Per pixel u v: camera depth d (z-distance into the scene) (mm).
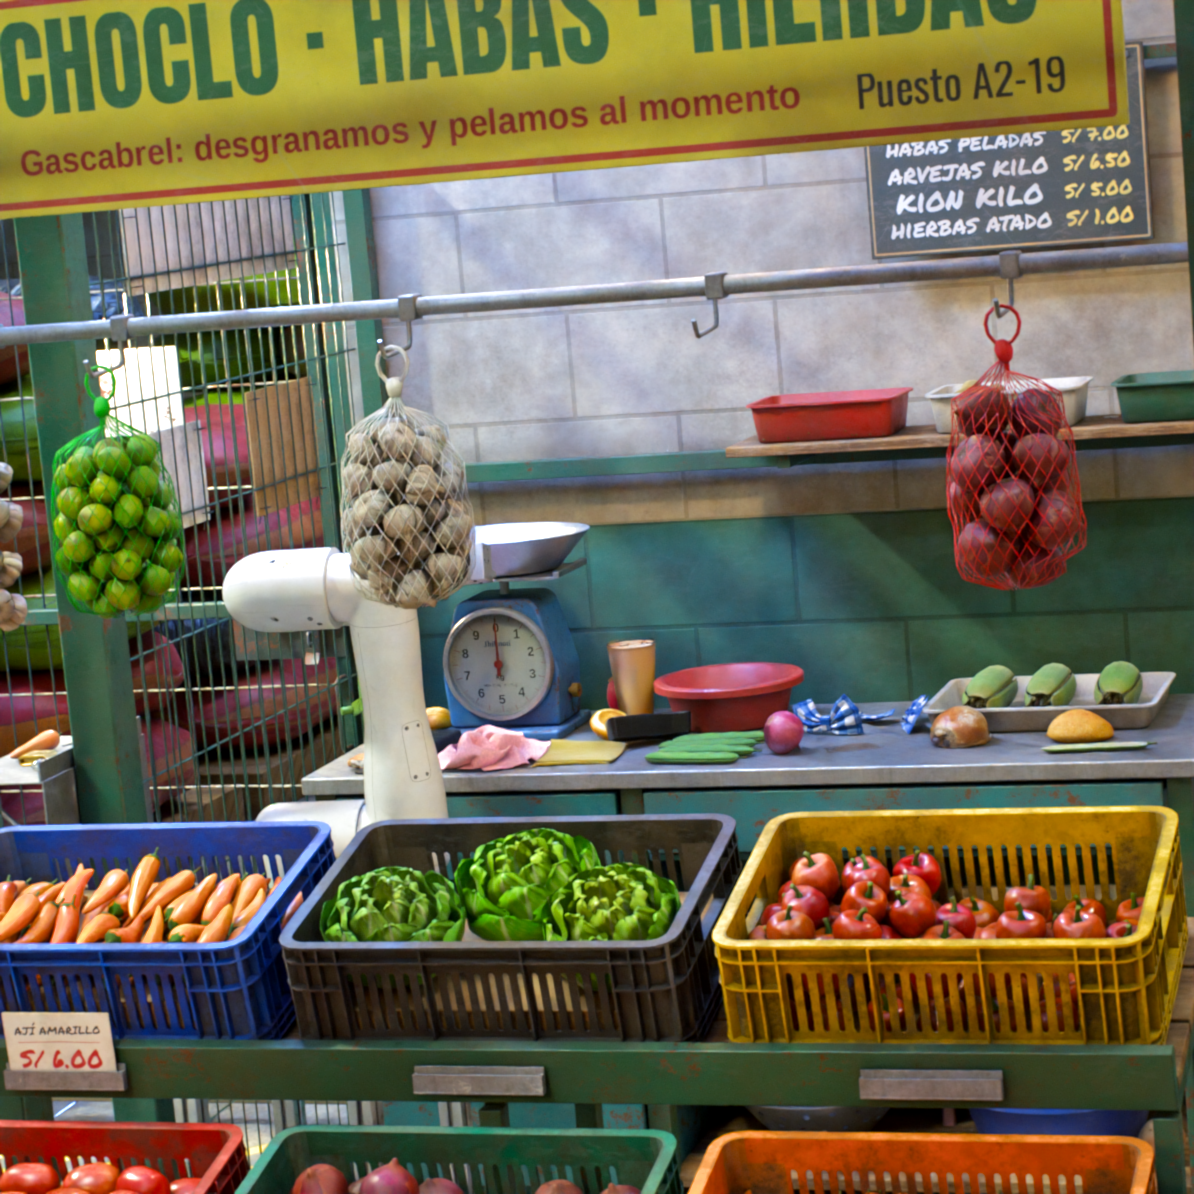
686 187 5817
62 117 4273
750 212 5788
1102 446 5607
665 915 3866
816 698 5901
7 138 4302
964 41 3893
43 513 8284
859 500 5815
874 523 5813
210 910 4131
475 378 6001
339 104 4151
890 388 5681
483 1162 3869
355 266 5973
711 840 4104
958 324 5707
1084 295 5630
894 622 5832
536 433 5982
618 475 5947
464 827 4199
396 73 4120
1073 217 5550
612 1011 3863
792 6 3950
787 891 3962
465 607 5738
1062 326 5651
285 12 4153
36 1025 4042
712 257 5824
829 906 4053
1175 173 5548
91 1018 4015
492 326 5974
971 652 5798
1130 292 5605
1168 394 5363
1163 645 5690
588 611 6009
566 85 4054
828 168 5732
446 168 4121
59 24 4252
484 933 4008
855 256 5743
